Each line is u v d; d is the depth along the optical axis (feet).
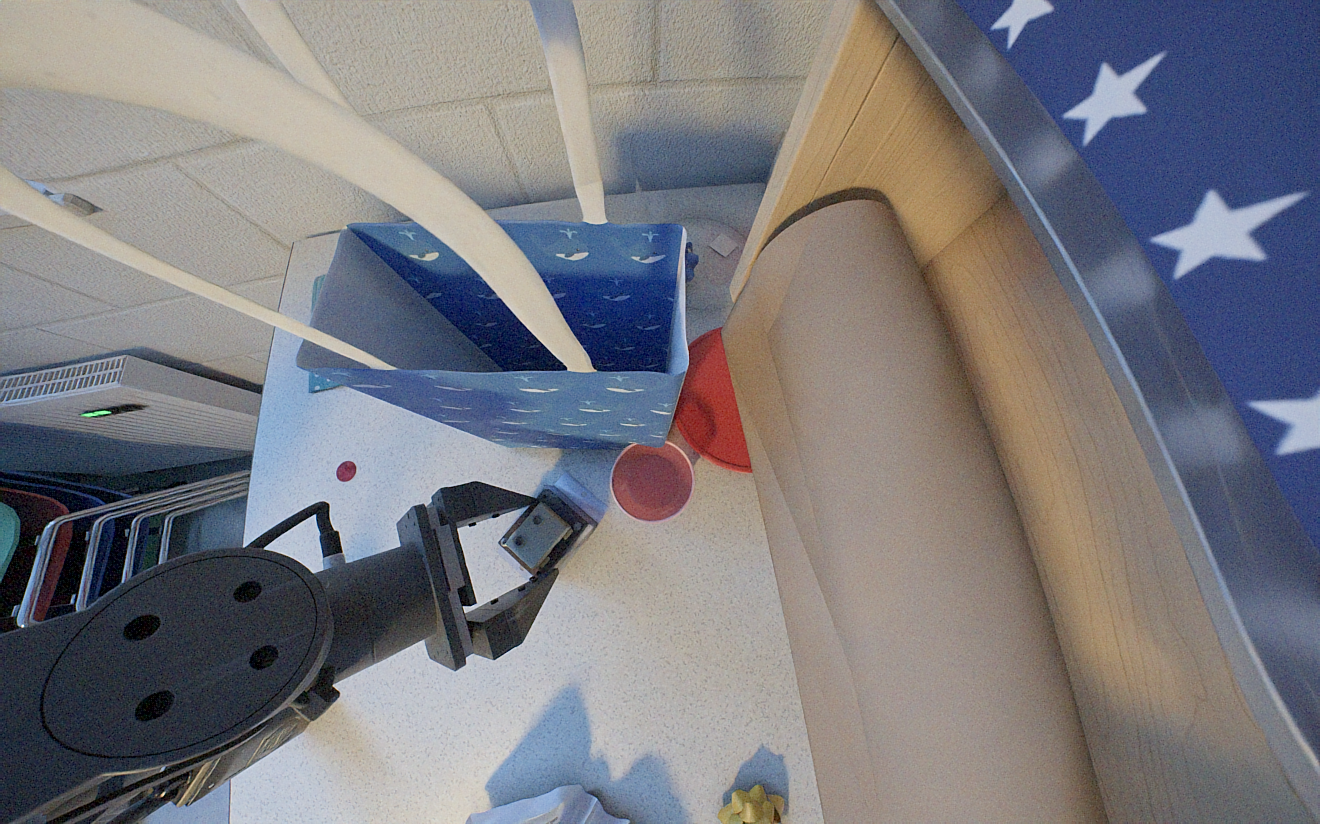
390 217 1.448
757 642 1.028
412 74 0.970
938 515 0.401
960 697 0.359
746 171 1.540
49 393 1.674
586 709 0.963
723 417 1.198
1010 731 0.332
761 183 1.542
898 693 0.408
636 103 1.185
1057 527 0.627
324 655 0.384
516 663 0.990
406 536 0.684
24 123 0.822
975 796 0.334
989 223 0.676
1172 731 0.455
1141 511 0.490
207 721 0.246
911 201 0.626
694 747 0.944
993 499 0.398
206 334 1.892
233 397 2.367
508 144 1.259
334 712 0.926
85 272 1.296
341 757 0.894
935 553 0.396
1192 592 0.431
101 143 0.903
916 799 0.379
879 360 0.460
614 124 1.247
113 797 0.239
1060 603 0.629
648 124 1.267
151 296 1.518
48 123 0.832
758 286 0.644
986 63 0.179
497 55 0.971
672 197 1.497
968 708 0.353
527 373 0.451
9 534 1.732
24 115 0.808
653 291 0.693
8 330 1.500
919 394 0.435
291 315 1.281
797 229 0.551
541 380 0.480
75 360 1.814
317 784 0.869
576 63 0.311
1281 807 0.366
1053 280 0.578
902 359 0.450
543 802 0.818
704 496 1.146
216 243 1.349
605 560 1.080
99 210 1.081
